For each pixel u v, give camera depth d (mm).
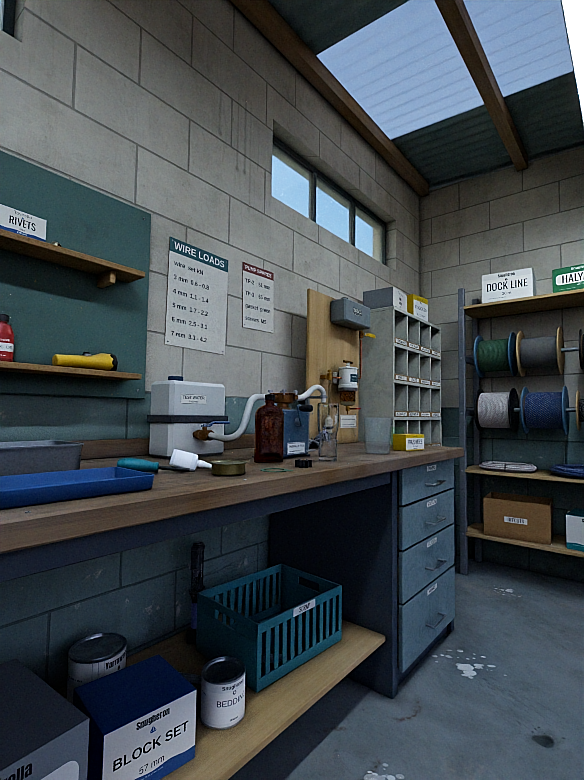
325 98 2453
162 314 1587
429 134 2897
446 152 3090
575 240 2825
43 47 1286
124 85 1491
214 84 1817
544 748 1337
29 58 1255
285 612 1340
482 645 1935
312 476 1125
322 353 2149
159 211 1588
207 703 1114
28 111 1249
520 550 2932
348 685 1634
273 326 2068
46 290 1255
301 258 2263
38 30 1277
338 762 1271
